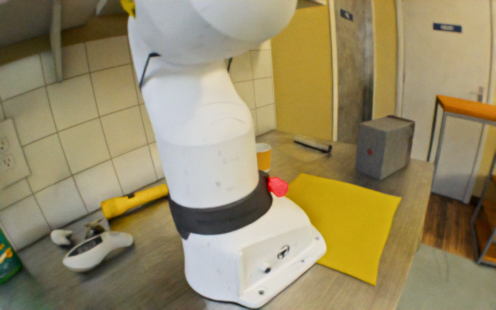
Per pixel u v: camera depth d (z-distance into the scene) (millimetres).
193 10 115
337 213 433
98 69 443
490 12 943
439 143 1053
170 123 213
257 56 802
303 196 500
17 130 339
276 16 131
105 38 430
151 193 526
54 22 240
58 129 411
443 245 1321
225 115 219
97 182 511
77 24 356
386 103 1951
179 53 172
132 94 525
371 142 516
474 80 1289
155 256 374
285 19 141
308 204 471
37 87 350
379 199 454
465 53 1256
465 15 1110
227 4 113
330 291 285
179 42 150
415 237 342
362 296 267
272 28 139
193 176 224
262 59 825
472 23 1099
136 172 588
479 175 1508
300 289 295
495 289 865
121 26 450
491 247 1088
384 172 521
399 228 371
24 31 257
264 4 119
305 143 768
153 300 292
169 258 369
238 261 254
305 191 517
